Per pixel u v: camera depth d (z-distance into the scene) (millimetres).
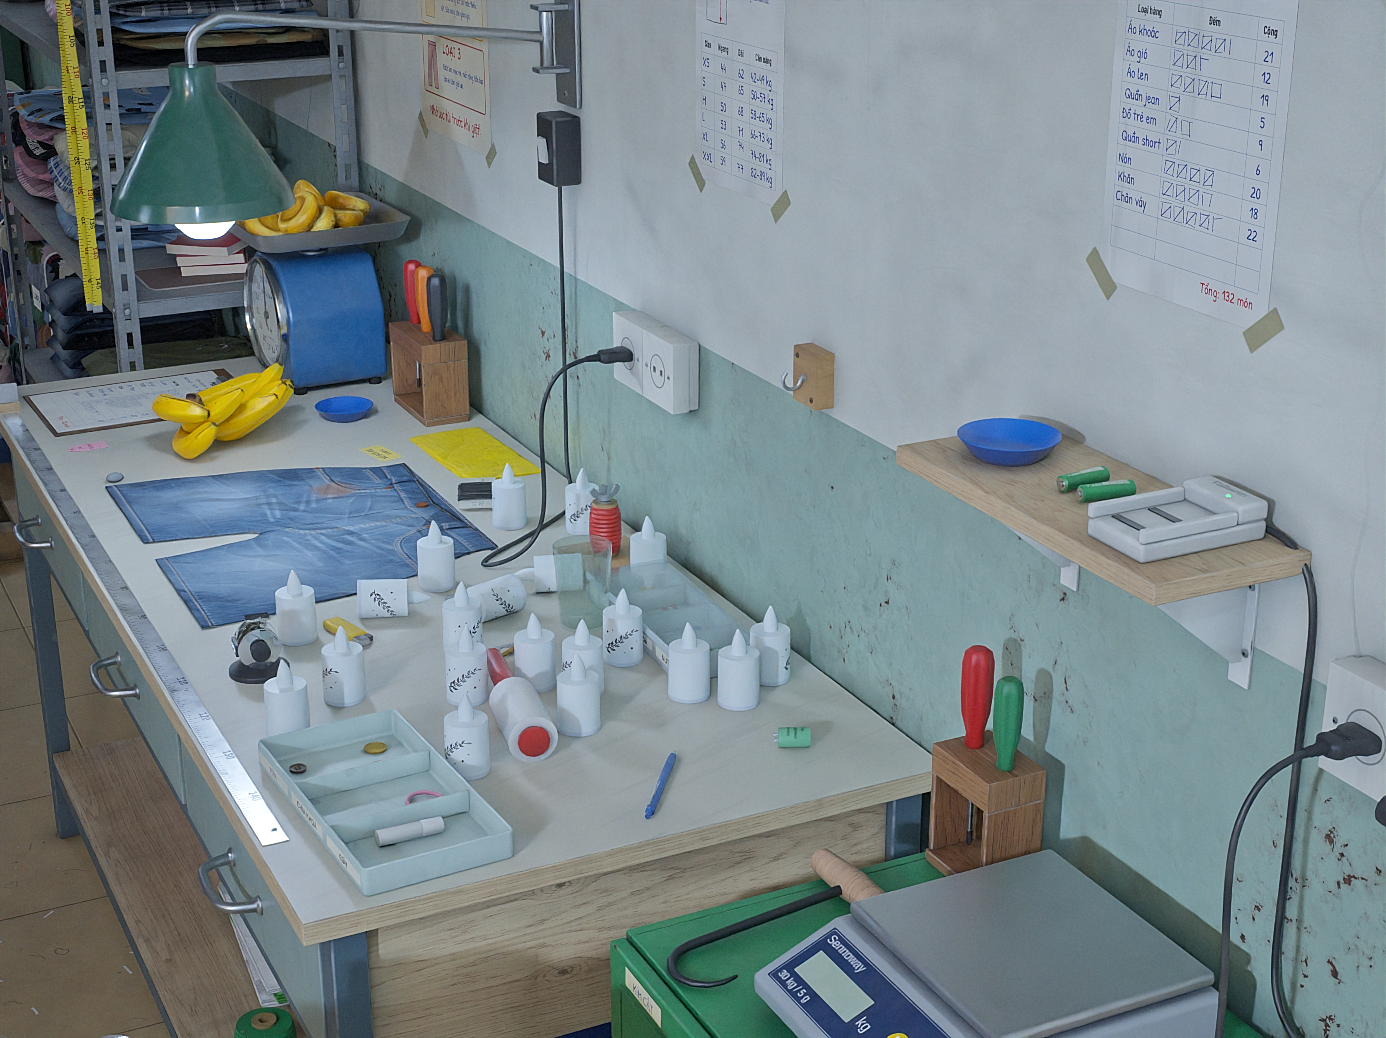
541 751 2121
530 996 2016
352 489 2891
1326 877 1629
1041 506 1678
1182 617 1633
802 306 2251
